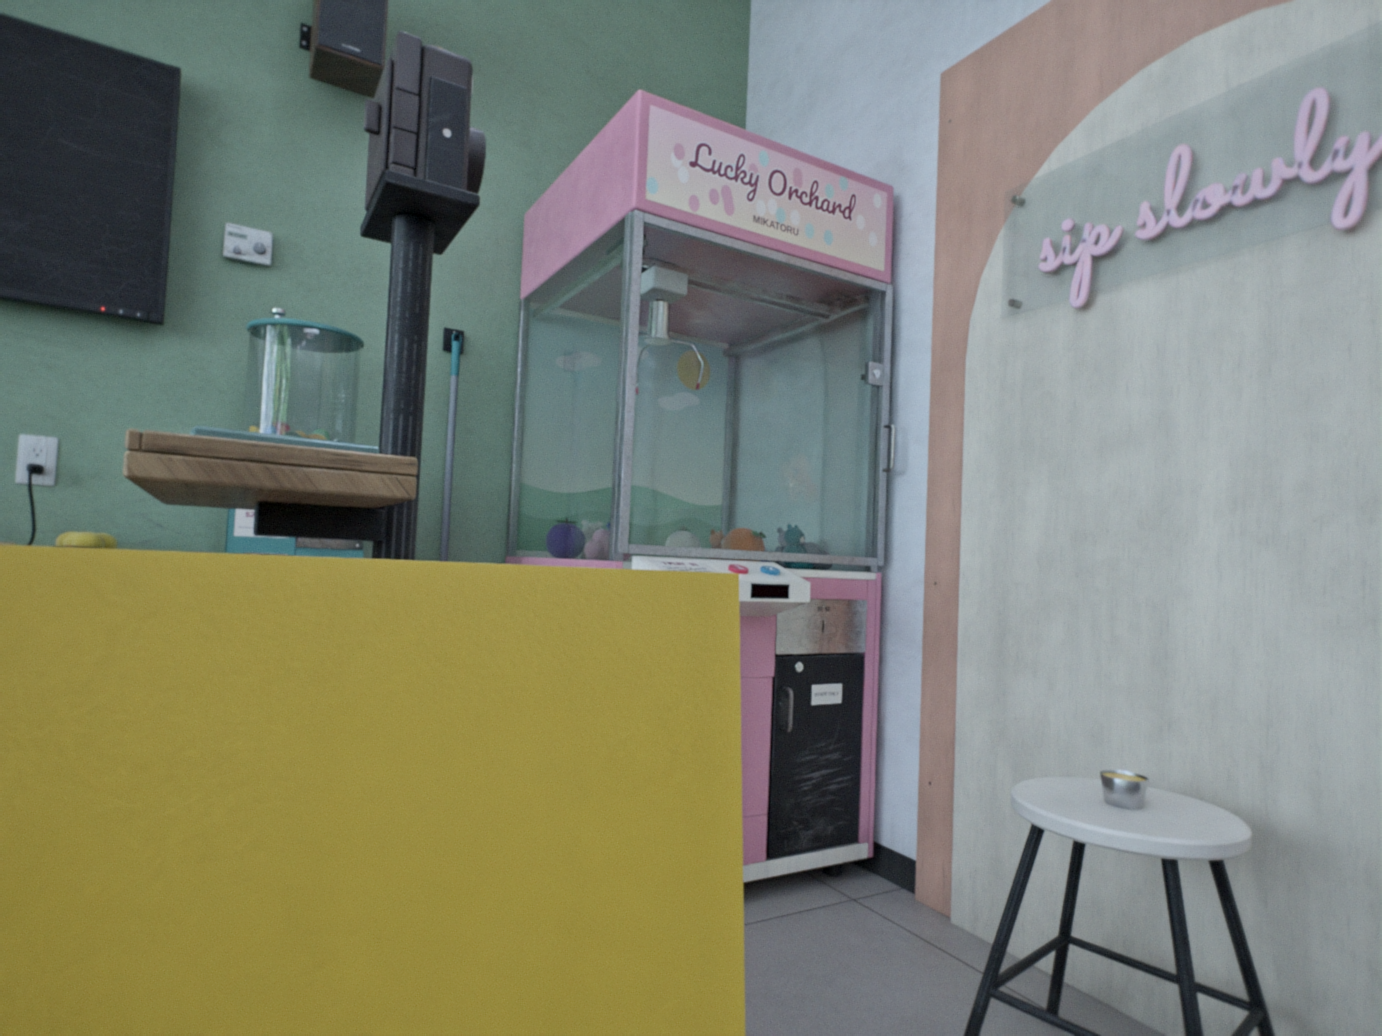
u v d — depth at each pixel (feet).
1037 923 5.563
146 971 0.441
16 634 0.433
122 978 0.435
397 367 2.500
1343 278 4.267
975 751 6.093
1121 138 5.393
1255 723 4.487
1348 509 4.182
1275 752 4.397
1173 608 4.904
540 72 8.438
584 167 6.812
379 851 0.501
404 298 2.512
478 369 8.040
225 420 6.914
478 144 2.584
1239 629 4.584
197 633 0.471
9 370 6.195
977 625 6.148
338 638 0.505
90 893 0.434
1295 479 4.394
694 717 0.614
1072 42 5.832
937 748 6.486
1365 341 4.167
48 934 0.424
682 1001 0.581
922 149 7.188
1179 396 4.953
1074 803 4.141
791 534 7.024
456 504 7.902
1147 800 4.267
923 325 7.039
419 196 2.400
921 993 5.139
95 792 0.440
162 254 6.502
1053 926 5.459
